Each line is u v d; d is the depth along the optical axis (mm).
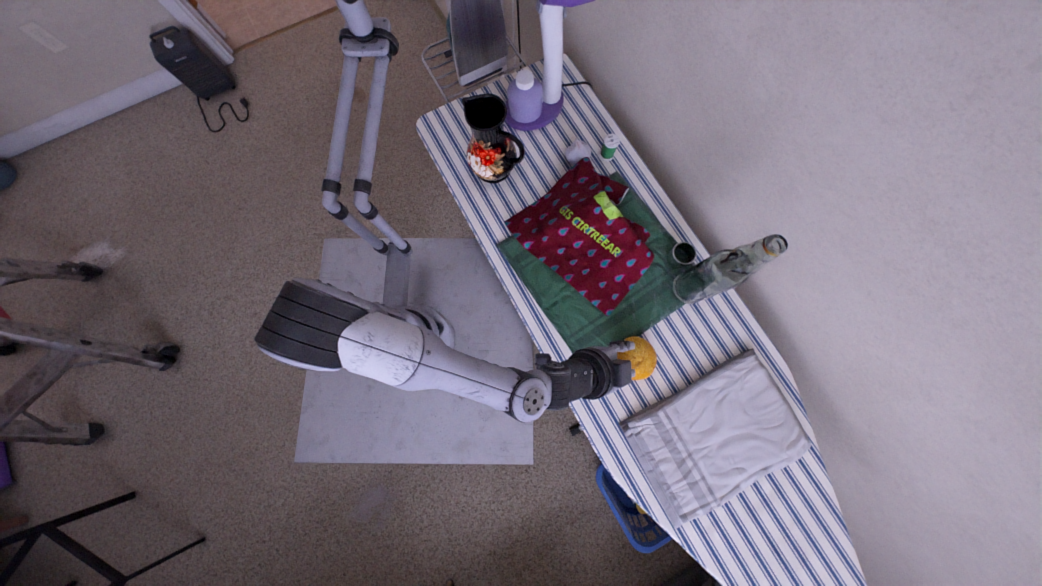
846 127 391
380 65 448
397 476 1362
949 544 536
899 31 317
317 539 1317
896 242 402
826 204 452
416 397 660
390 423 650
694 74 537
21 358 1486
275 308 229
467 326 688
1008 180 302
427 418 651
